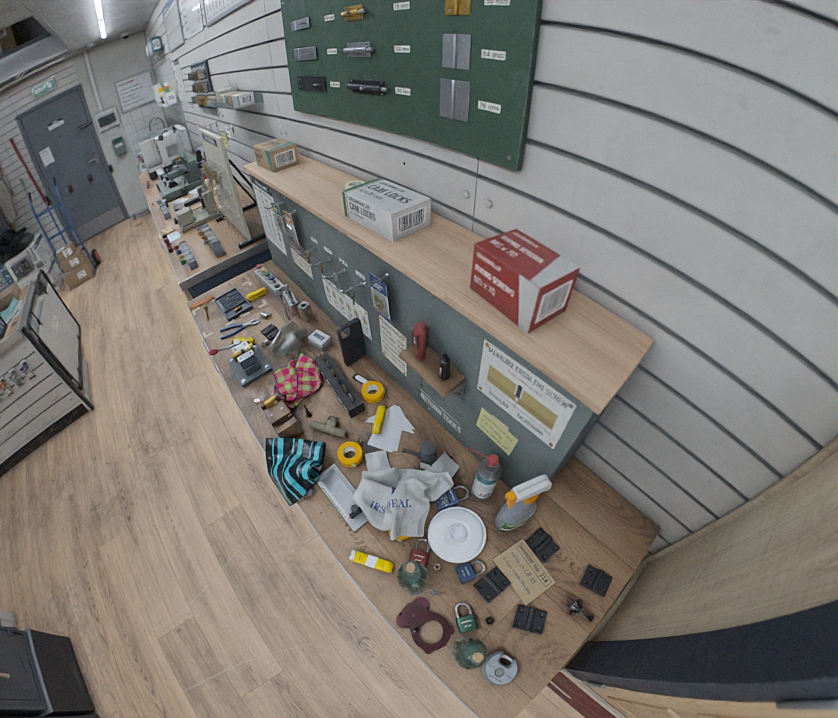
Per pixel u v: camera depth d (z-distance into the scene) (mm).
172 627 1150
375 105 740
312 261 1075
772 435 434
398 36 571
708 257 416
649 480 710
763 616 271
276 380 1035
